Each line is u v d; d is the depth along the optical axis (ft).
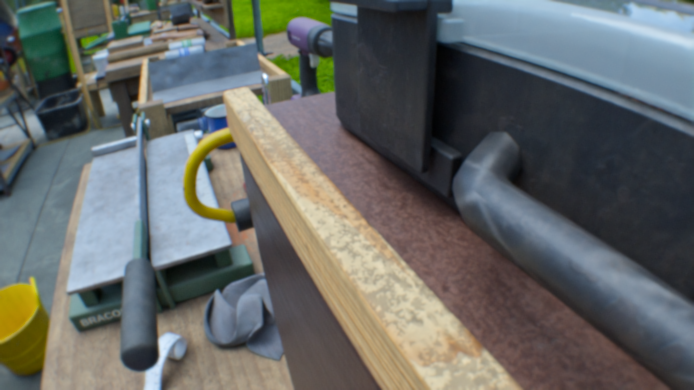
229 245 1.504
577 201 0.252
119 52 5.591
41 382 3.763
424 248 0.351
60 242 6.154
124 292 1.040
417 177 0.432
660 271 0.204
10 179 7.709
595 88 0.221
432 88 0.324
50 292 5.091
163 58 5.510
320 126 0.593
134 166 2.084
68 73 14.089
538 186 0.281
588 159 0.236
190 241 1.513
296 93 5.185
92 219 1.640
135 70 5.365
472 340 0.219
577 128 0.238
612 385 0.218
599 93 0.218
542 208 0.210
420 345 0.218
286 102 0.692
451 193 0.367
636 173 0.207
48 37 12.724
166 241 1.511
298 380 0.816
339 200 0.350
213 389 1.204
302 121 0.613
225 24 5.798
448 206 0.407
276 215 0.451
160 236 1.539
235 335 1.326
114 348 1.317
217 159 2.660
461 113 0.337
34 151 9.687
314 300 0.404
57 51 13.231
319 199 0.352
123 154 2.227
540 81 0.254
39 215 6.878
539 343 0.255
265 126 0.499
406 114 0.357
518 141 0.288
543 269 0.192
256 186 0.558
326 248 0.300
